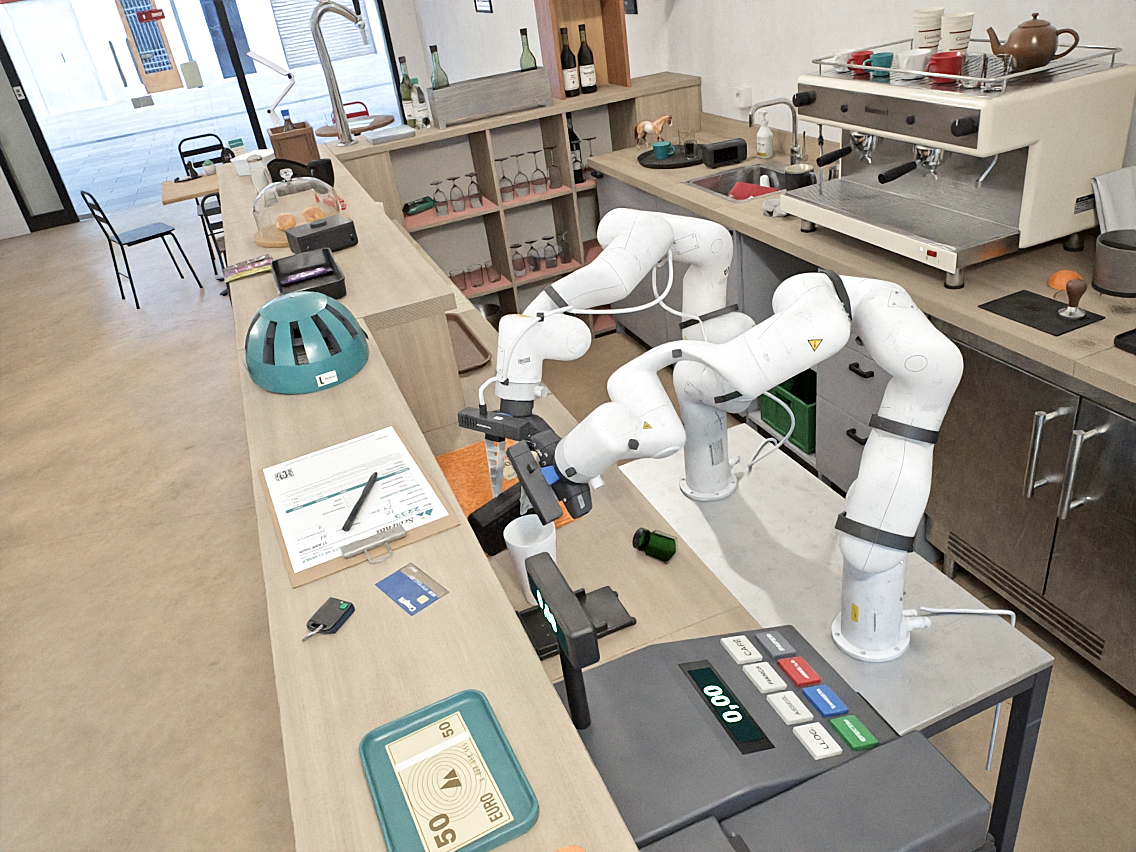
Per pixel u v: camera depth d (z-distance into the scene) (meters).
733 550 1.667
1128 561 1.810
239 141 5.891
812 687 1.024
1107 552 1.855
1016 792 1.484
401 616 0.981
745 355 1.113
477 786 0.761
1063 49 2.253
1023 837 1.836
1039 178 2.031
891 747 0.915
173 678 2.638
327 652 0.946
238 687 2.565
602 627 1.336
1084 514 1.884
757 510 1.767
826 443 2.810
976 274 2.203
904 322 1.082
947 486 2.291
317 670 0.923
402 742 0.816
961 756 2.027
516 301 4.155
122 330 5.565
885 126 2.202
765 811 0.871
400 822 0.741
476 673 0.887
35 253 7.775
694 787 0.881
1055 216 2.103
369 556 1.076
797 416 3.003
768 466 1.900
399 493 1.203
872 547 1.196
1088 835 1.820
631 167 3.690
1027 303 2.005
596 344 4.349
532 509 1.455
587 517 1.637
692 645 1.076
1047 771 1.962
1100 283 2.006
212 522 3.387
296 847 0.738
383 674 0.904
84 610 3.002
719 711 0.969
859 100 2.264
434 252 4.248
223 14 8.392
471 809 0.741
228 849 2.083
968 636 1.396
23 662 2.802
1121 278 1.957
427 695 0.870
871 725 0.985
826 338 1.082
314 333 1.528
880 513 1.164
